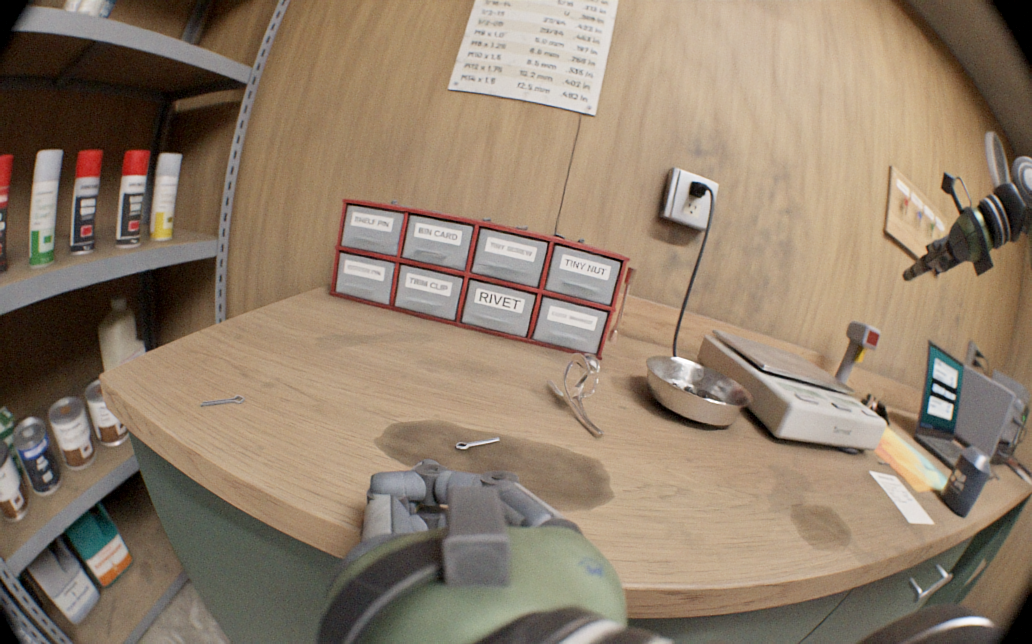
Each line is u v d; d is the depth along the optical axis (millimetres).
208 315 850
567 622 58
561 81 642
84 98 318
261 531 205
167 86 560
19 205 222
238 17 611
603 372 512
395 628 62
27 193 240
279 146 717
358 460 231
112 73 337
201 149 726
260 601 243
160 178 526
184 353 274
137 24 355
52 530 191
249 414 234
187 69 485
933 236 577
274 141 714
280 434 227
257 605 248
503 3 598
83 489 314
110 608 312
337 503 188
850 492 276
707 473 301
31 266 214
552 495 243
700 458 326
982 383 432
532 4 594
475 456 270
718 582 173
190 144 723
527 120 674
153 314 856
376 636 61
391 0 608
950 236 194
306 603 227
